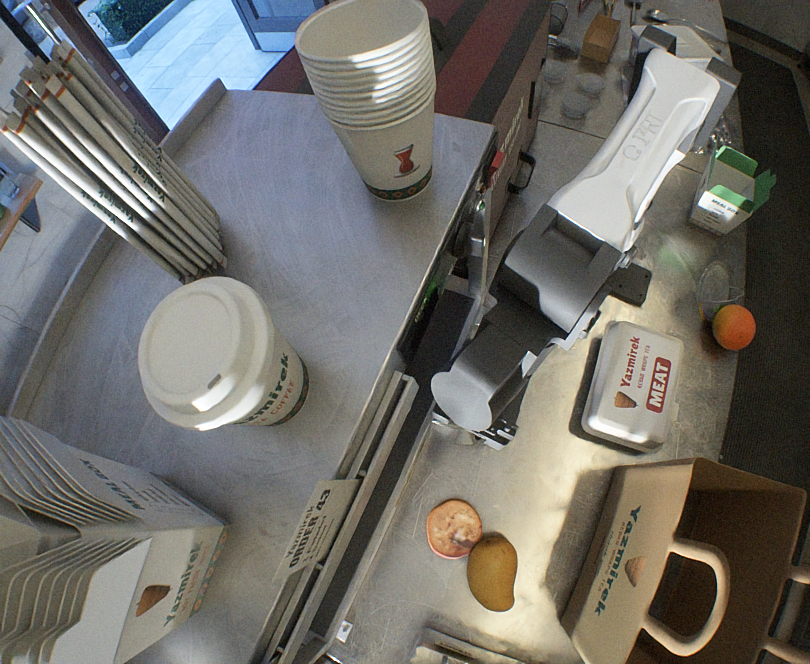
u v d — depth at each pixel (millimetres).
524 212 731
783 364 1327
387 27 231
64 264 1730
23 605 83
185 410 181
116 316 333
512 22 505
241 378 186
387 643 517
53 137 169
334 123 241
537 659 474
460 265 681
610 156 262
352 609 543
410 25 220
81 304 348
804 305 1384
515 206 739
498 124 468
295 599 249
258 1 2158
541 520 550
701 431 547
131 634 155
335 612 505
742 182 595
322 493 210
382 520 548
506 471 584
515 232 720
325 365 283
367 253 309
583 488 555
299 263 316
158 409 189
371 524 544
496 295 322
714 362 579
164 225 266
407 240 308
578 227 270
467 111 440
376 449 303
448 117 349
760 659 930
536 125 780
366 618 535
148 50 3125
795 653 198
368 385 273
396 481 561
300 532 198
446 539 549
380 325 287
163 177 251
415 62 204
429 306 315
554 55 884
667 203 693
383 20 227
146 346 191
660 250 663
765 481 321
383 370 276
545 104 824
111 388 307
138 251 356
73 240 1737
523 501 564
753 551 340
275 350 210
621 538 430
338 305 298
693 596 415
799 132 1698
